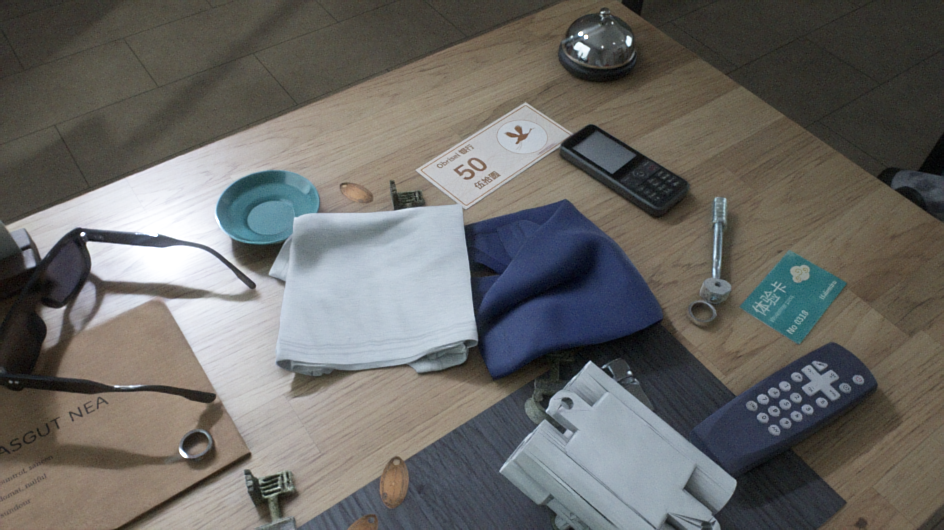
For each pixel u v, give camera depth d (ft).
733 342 1.984
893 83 7.575
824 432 1.825
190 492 1.705
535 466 1.471
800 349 1.974
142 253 2.139
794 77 7.610
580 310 1.949
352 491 1.713
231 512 1.678
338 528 1.655
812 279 2.118
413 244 2.100
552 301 1.969
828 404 1.794
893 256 2.179
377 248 2.115
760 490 1.725
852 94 7.454
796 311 2.047
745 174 2.382
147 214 2.233
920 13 8.370
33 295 1.881
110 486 1.695
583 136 2.417
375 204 2.274
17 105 7.139
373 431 1.807
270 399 1.856
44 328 1.894
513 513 1.682
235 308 2.025
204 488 1.712
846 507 1.709
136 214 2.232
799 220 2.262
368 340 1.949
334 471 1.742
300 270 2.046
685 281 2.109
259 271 2.106
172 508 1.682
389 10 8.233
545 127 2.503
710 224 2.203
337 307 1.993
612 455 1.492
